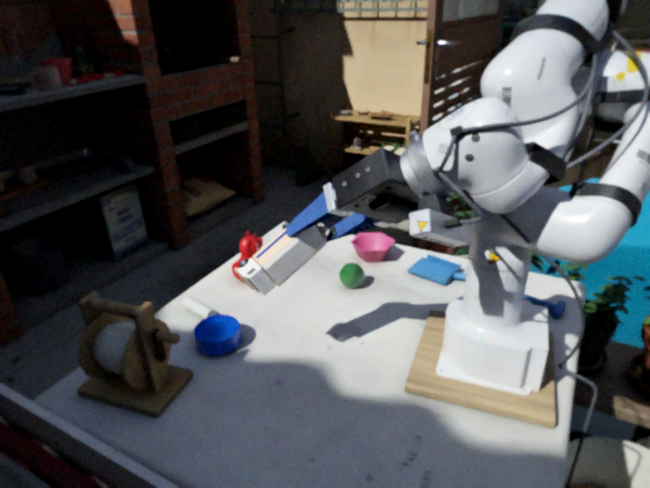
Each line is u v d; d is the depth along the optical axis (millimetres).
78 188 2163
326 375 739
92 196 2294
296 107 3531
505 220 588
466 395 675
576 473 1145
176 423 663
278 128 3687
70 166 2443
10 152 2294
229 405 690
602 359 1149
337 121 3415
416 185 540
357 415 667
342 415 668
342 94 3309
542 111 523
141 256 2484
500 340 661
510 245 624
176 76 2371
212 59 2452
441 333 798
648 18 5575
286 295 937
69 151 2547
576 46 535
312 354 782
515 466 590
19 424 385
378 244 1081
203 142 2621
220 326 809
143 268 2467
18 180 2147
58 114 2455
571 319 846
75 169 2307
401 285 958
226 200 3116
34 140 2379
